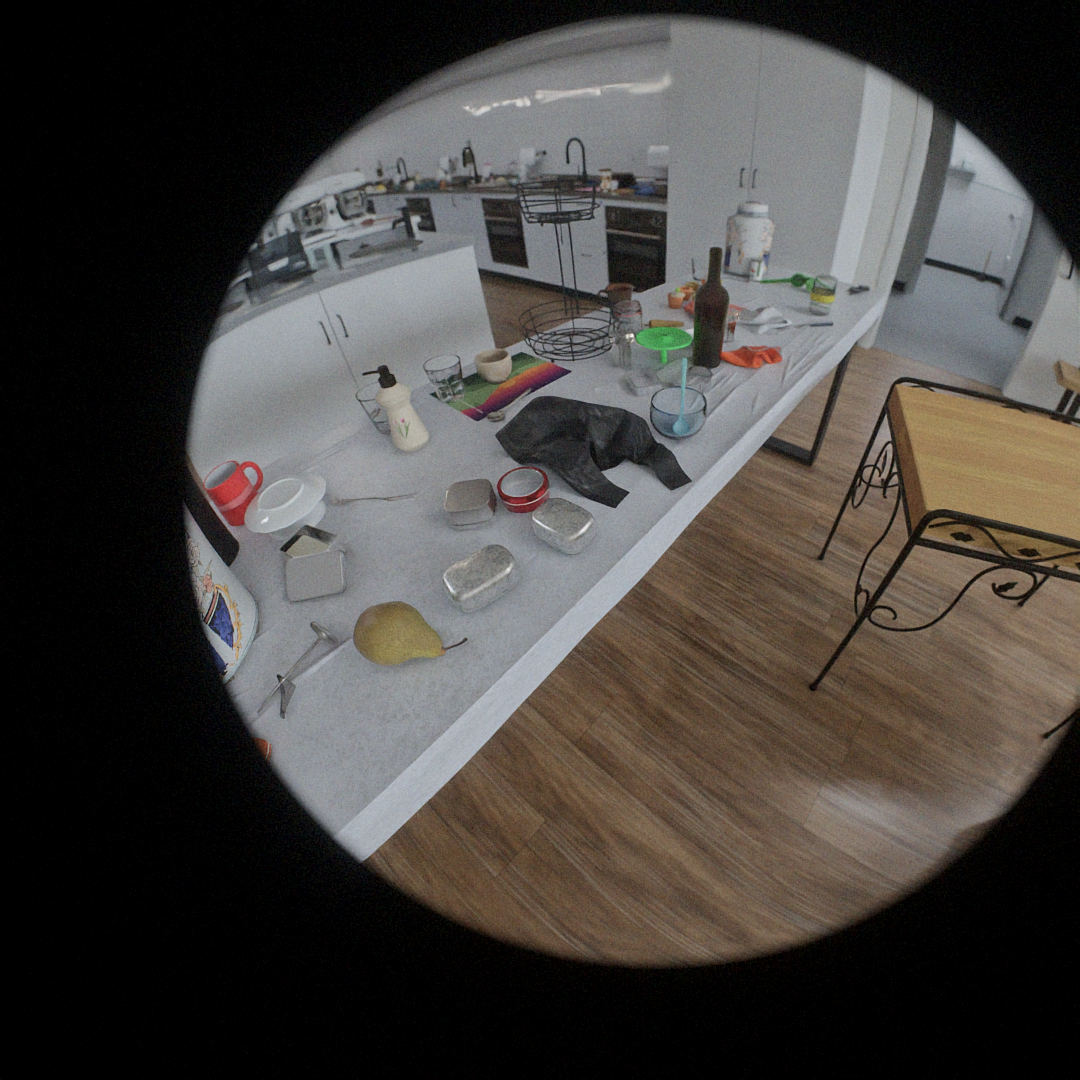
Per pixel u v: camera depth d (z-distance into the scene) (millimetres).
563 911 802
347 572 591
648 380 1039
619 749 1087
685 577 1513
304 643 500
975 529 700
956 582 1494
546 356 1137
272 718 419
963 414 953
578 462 732
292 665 475
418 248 1833
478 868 857
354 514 681
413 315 1916
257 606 524
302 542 599
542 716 1147
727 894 836
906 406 970
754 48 1847
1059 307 2099
